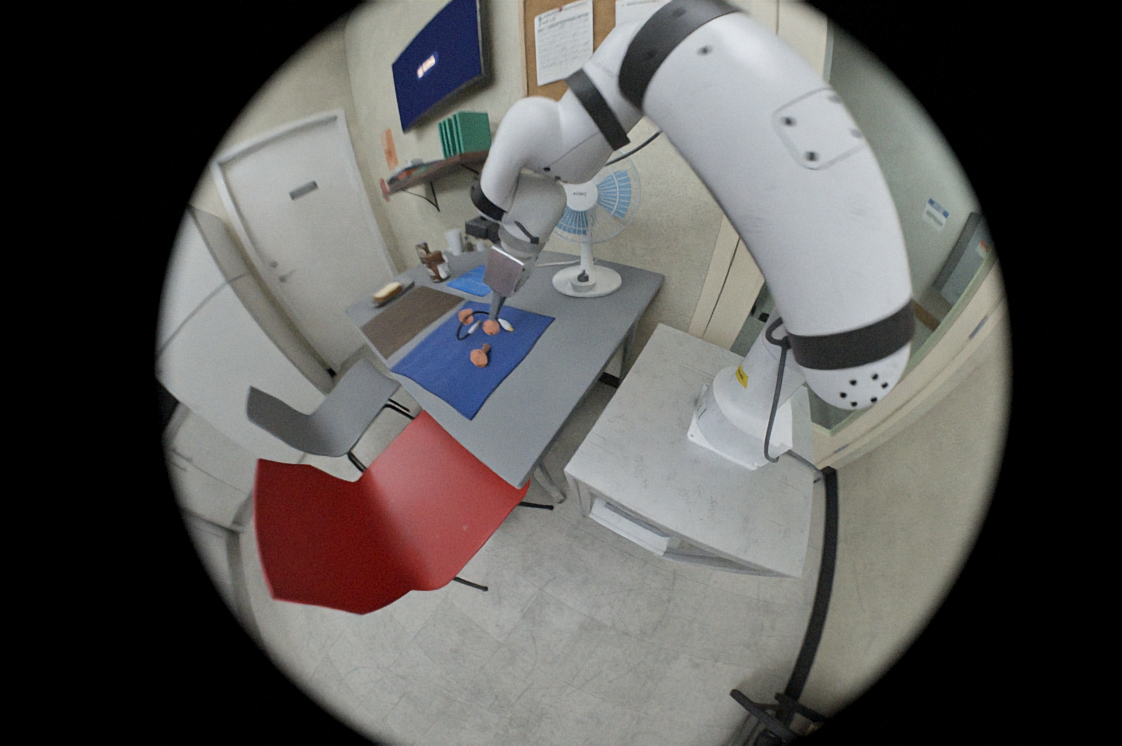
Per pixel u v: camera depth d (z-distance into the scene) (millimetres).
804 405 333
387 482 481
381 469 498
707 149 61
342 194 909
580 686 336
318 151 533
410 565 332
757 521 215
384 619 399
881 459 450
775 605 446
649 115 68
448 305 593
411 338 497
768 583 525
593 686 336
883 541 261
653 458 295
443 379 399
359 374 771
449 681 282
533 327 499
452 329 509
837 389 84
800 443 282
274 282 676
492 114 497
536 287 637
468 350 454
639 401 361
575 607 573
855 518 456
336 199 887
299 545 146
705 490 257
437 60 274
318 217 828
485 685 303
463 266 818
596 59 83
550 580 647
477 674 333
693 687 283
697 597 558
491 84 398
